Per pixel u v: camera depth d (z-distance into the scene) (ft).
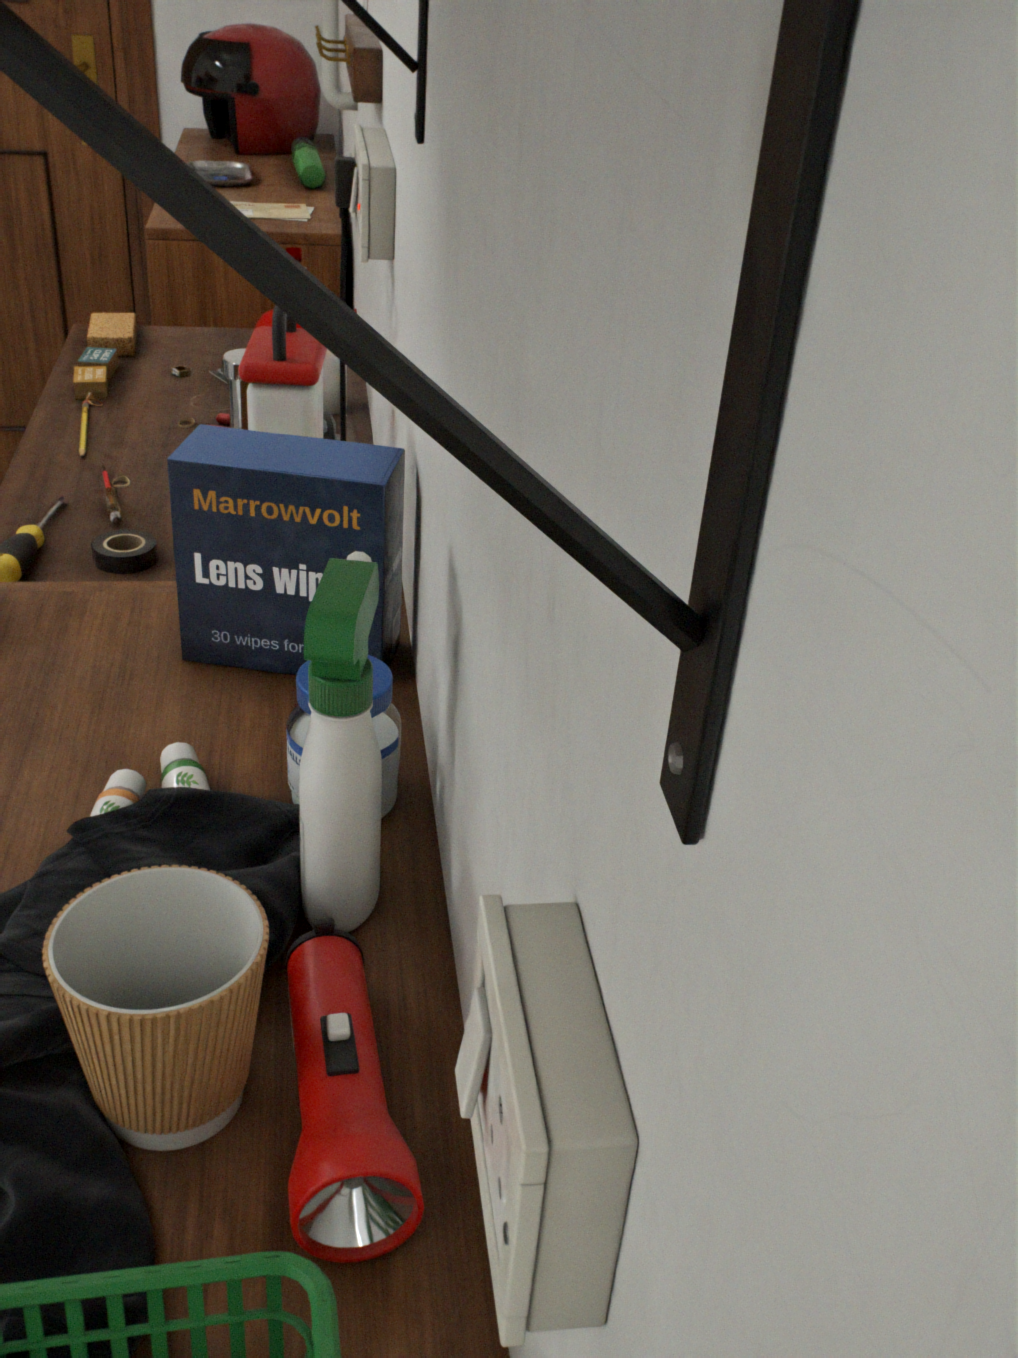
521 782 1.707
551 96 1.430
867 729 0.642
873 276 0.627
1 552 4.164
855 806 0.657
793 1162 0.750
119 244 9.895
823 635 0.695
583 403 1.289
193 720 3.181
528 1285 1.182
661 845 1.025
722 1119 0.881
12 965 2.380
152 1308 1.730
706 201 0.885
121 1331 1.734
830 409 0.681
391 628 3.389
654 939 1.050
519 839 1.731
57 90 0.629
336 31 6.241
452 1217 2.081
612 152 1.152
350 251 7.764
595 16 1.210
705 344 0.892
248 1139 2.178
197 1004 1.939
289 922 2.519
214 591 3.278
